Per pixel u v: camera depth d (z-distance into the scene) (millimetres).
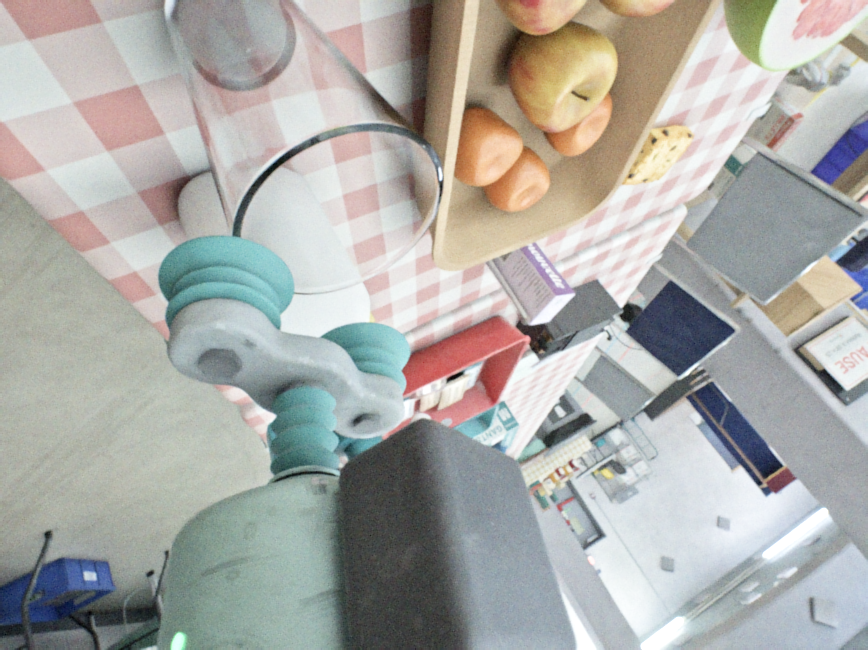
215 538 84
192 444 2231
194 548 86
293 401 123
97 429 1778
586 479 12643
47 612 2667
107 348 1476
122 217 318
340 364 129
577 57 323
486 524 76
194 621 77
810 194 1142
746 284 1408
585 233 693
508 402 1305
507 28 343
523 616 71
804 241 1216
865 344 2044
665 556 11872
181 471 2396
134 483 2253
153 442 2046
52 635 3054
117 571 3080
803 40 393
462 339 735
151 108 273
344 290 299
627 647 6255
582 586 6556
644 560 11811
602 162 475
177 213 336
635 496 12498
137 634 3296
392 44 315
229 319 110
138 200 314
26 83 236
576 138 409
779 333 2100
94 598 2773
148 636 3271
